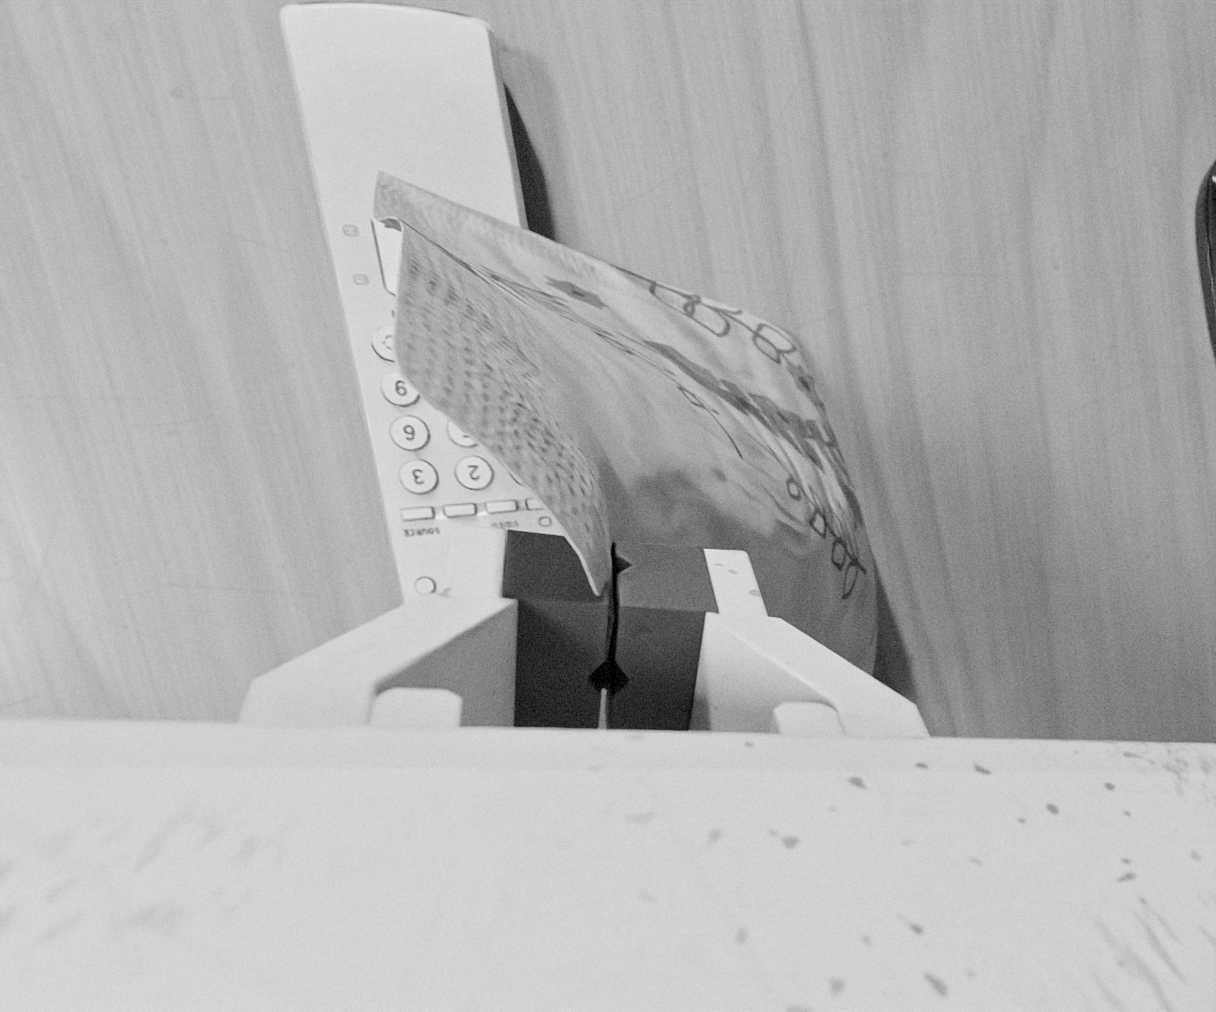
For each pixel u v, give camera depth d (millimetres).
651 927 54
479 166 258
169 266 253
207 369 259
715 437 185
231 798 53
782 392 280
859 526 284
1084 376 352
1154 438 365
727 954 54
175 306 255
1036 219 338
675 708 105
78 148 244
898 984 55
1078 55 336
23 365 245
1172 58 349
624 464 126
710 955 53
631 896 55
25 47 238
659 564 105
